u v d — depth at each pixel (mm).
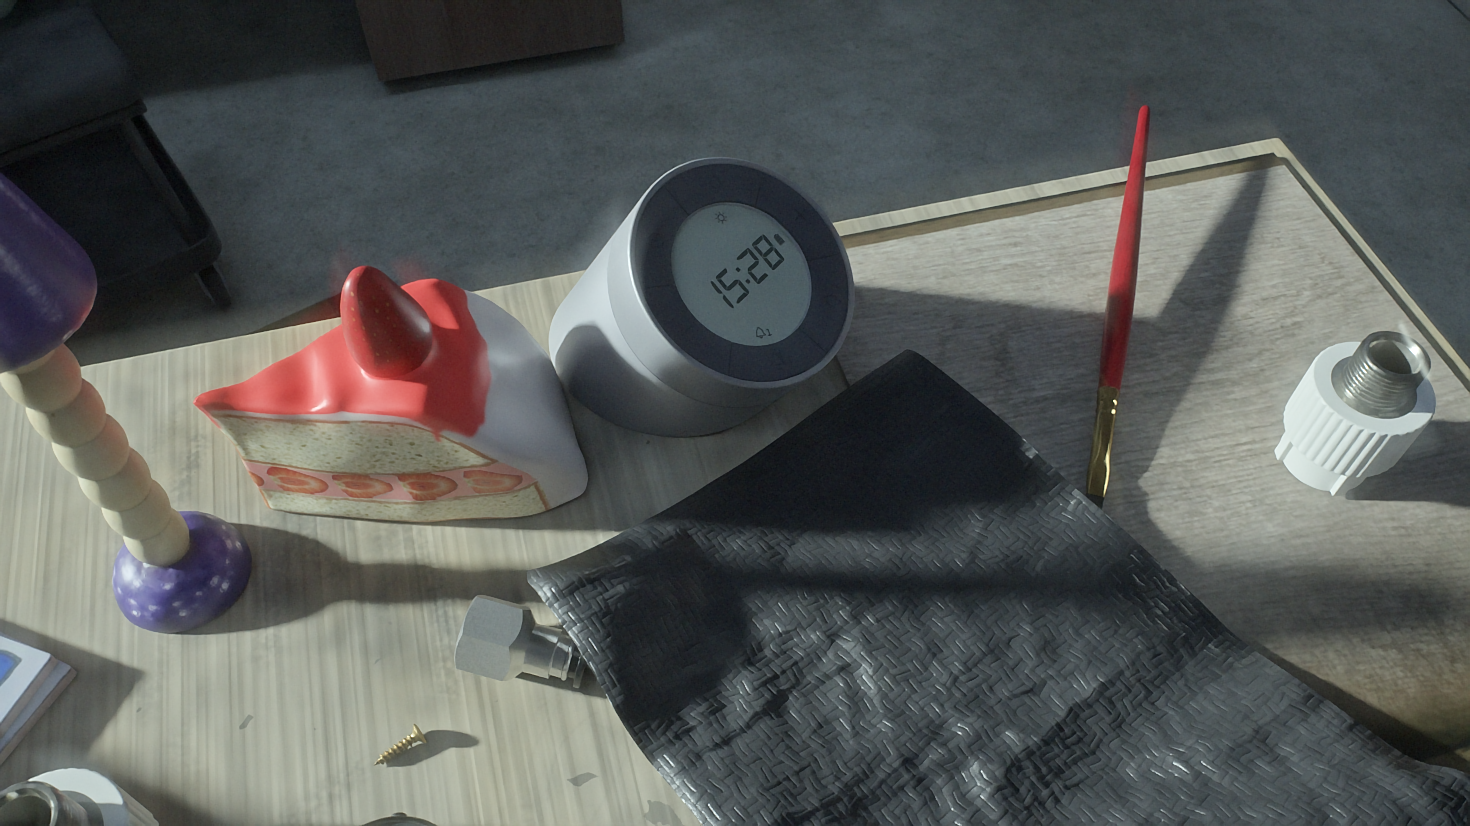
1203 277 460
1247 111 1919
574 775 345
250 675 363
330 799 341
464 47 1895
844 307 390
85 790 301
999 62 1991
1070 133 1885
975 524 390
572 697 360
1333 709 346
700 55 1999
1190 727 346
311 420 348
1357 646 368
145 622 367
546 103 1923
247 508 399
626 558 367
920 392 413
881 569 379
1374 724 353
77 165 1696
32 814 293
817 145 1865
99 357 1604
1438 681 361
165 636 371
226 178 1814
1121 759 343
